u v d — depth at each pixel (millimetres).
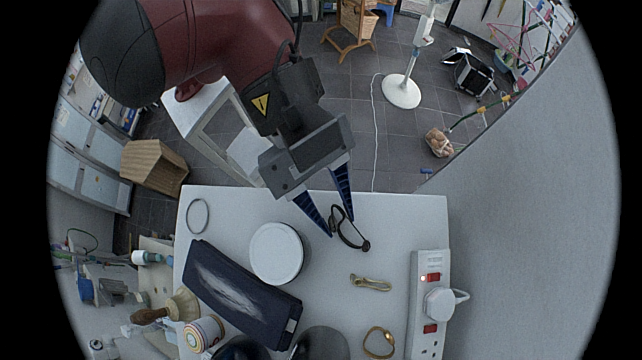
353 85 1597
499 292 202
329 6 1755
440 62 1724
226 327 273
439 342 236
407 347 252
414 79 1631
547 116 118
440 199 330
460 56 1573
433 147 1416
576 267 64
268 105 164
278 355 264
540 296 115
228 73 146
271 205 330
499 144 231
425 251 276
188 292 278
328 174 1392
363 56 1702
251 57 136
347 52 1717
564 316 61
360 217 324
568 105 76
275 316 244
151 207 1337
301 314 285
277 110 168
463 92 1618
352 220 302
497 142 235
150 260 437
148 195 1368
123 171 956
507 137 209
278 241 224
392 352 255
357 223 322
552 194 120
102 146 812
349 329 278
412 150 1437
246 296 251
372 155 1426
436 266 269
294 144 127
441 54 1766
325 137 135
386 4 1591
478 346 212
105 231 1027
